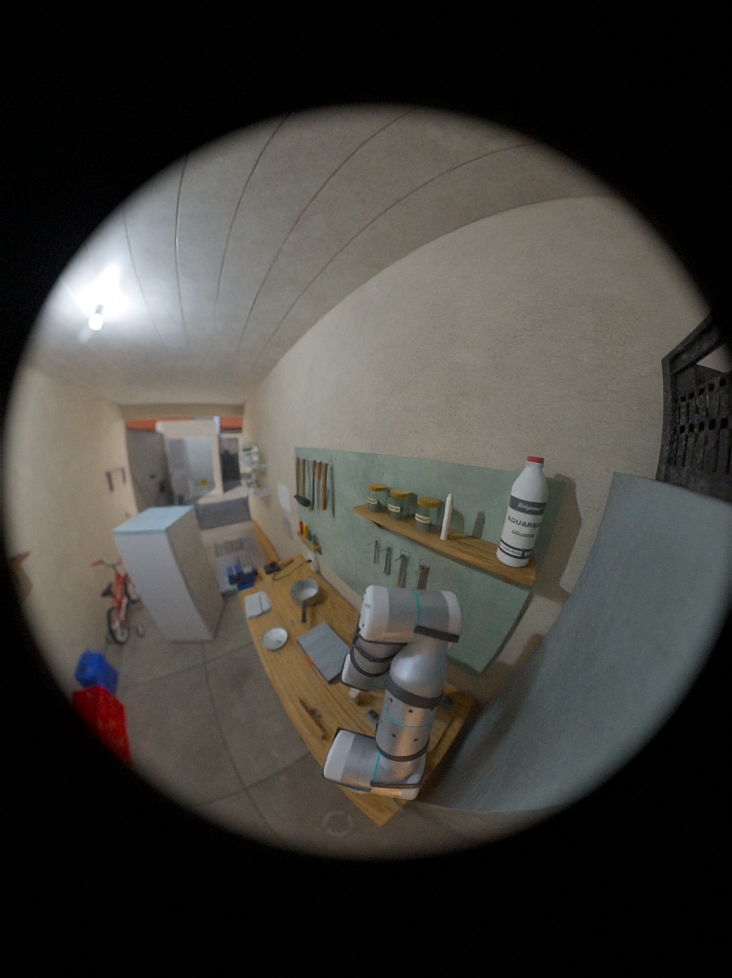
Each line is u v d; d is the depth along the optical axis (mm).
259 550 2917
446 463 528
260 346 1196
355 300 713
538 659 303
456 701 492
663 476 129
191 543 1309
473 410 464
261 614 894
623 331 166
